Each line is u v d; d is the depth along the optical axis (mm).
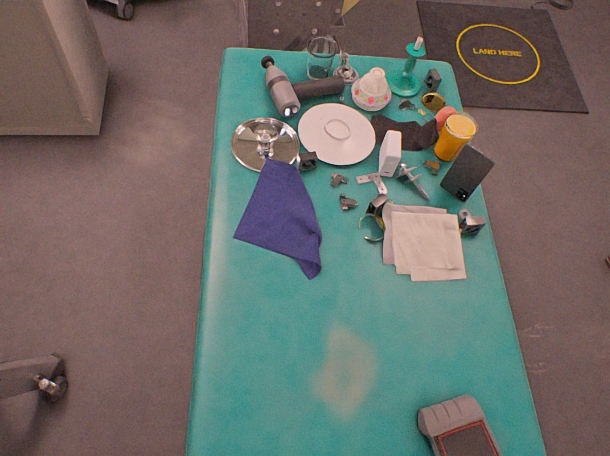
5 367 1141
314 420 880
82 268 1563
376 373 932
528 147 2008
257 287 996
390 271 1042
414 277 1038
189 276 1584
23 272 1537
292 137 1198
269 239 1050
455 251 1064
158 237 1643
